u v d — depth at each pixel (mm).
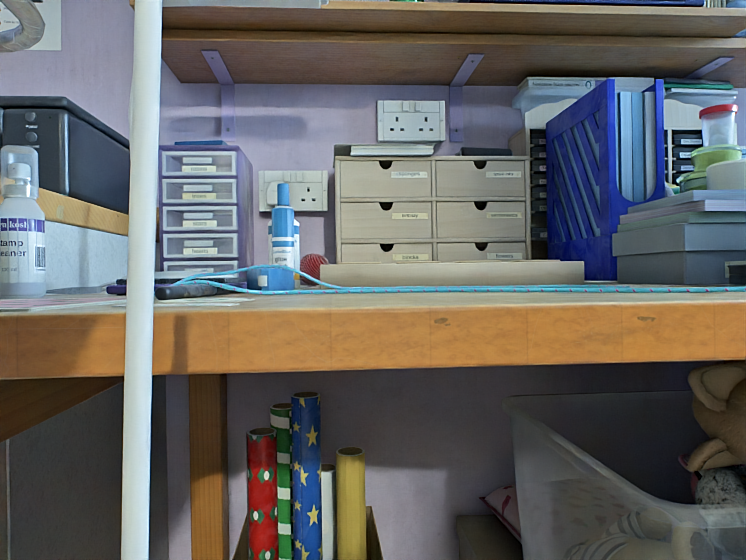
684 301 268
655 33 1010
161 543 1124
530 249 1102
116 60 1166
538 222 1212
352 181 993
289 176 1151
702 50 1041
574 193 970
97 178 870
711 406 537
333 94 1198
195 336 251
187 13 907
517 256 1013
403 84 1200
